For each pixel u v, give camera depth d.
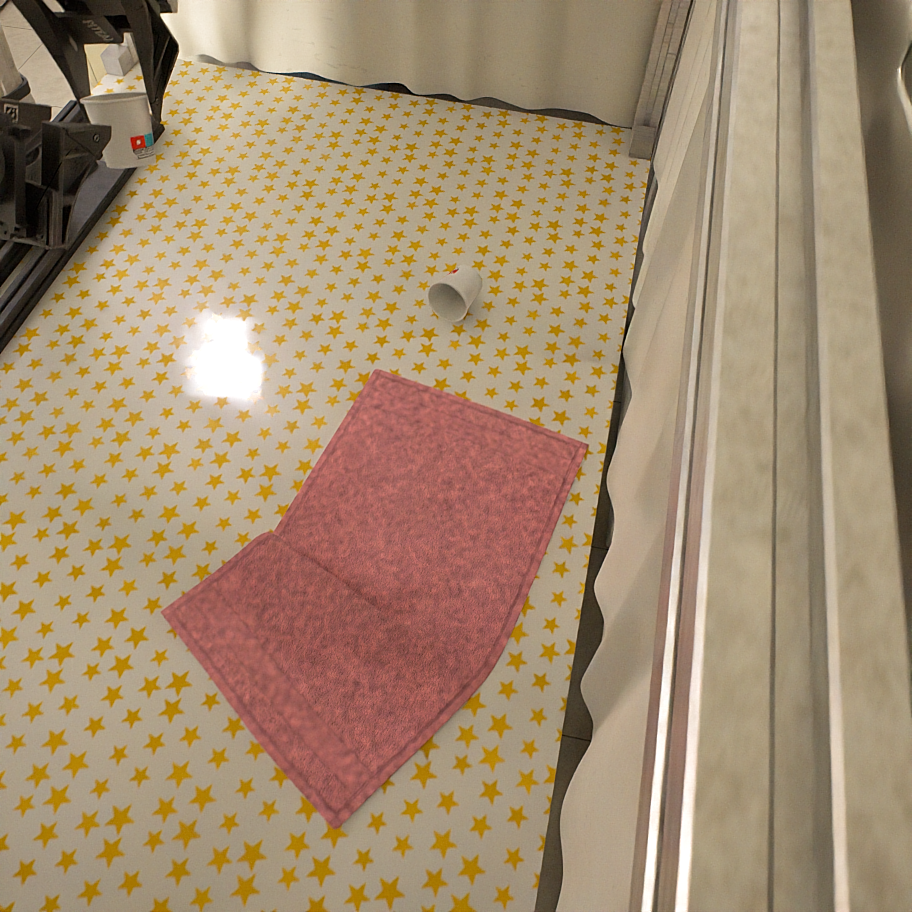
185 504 0.918
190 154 1.279
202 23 1.388
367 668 0.810
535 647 0.830
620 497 0.889
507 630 0.836
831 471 0.164
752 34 0.259
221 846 0.720
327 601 0.838
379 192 1.235
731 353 0.182
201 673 0.808
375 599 0.850
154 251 1.152
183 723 0.780
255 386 1.016
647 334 0.946
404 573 0.862
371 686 0.800
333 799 0.741
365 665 0.812
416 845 0.724
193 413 0.991
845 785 0.130
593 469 0.955
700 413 0.184
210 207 1.208
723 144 0.236
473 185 1.248
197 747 0.768
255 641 0.824
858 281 0.196
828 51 0.254
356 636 0.820
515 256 1.160
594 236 1.187
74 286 1.109
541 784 0.755
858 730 0.135
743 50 0.254
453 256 1.158
